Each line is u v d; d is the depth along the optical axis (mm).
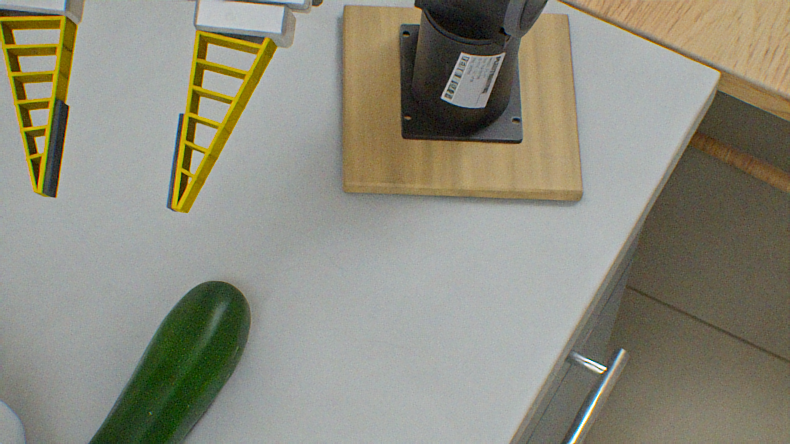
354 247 1258
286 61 1343
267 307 1227
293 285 1238
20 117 682
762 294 2198
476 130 1302
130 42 1342
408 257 1257
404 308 1234
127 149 1289
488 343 1224
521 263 1261
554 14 1372
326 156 1298
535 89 1331
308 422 1181
